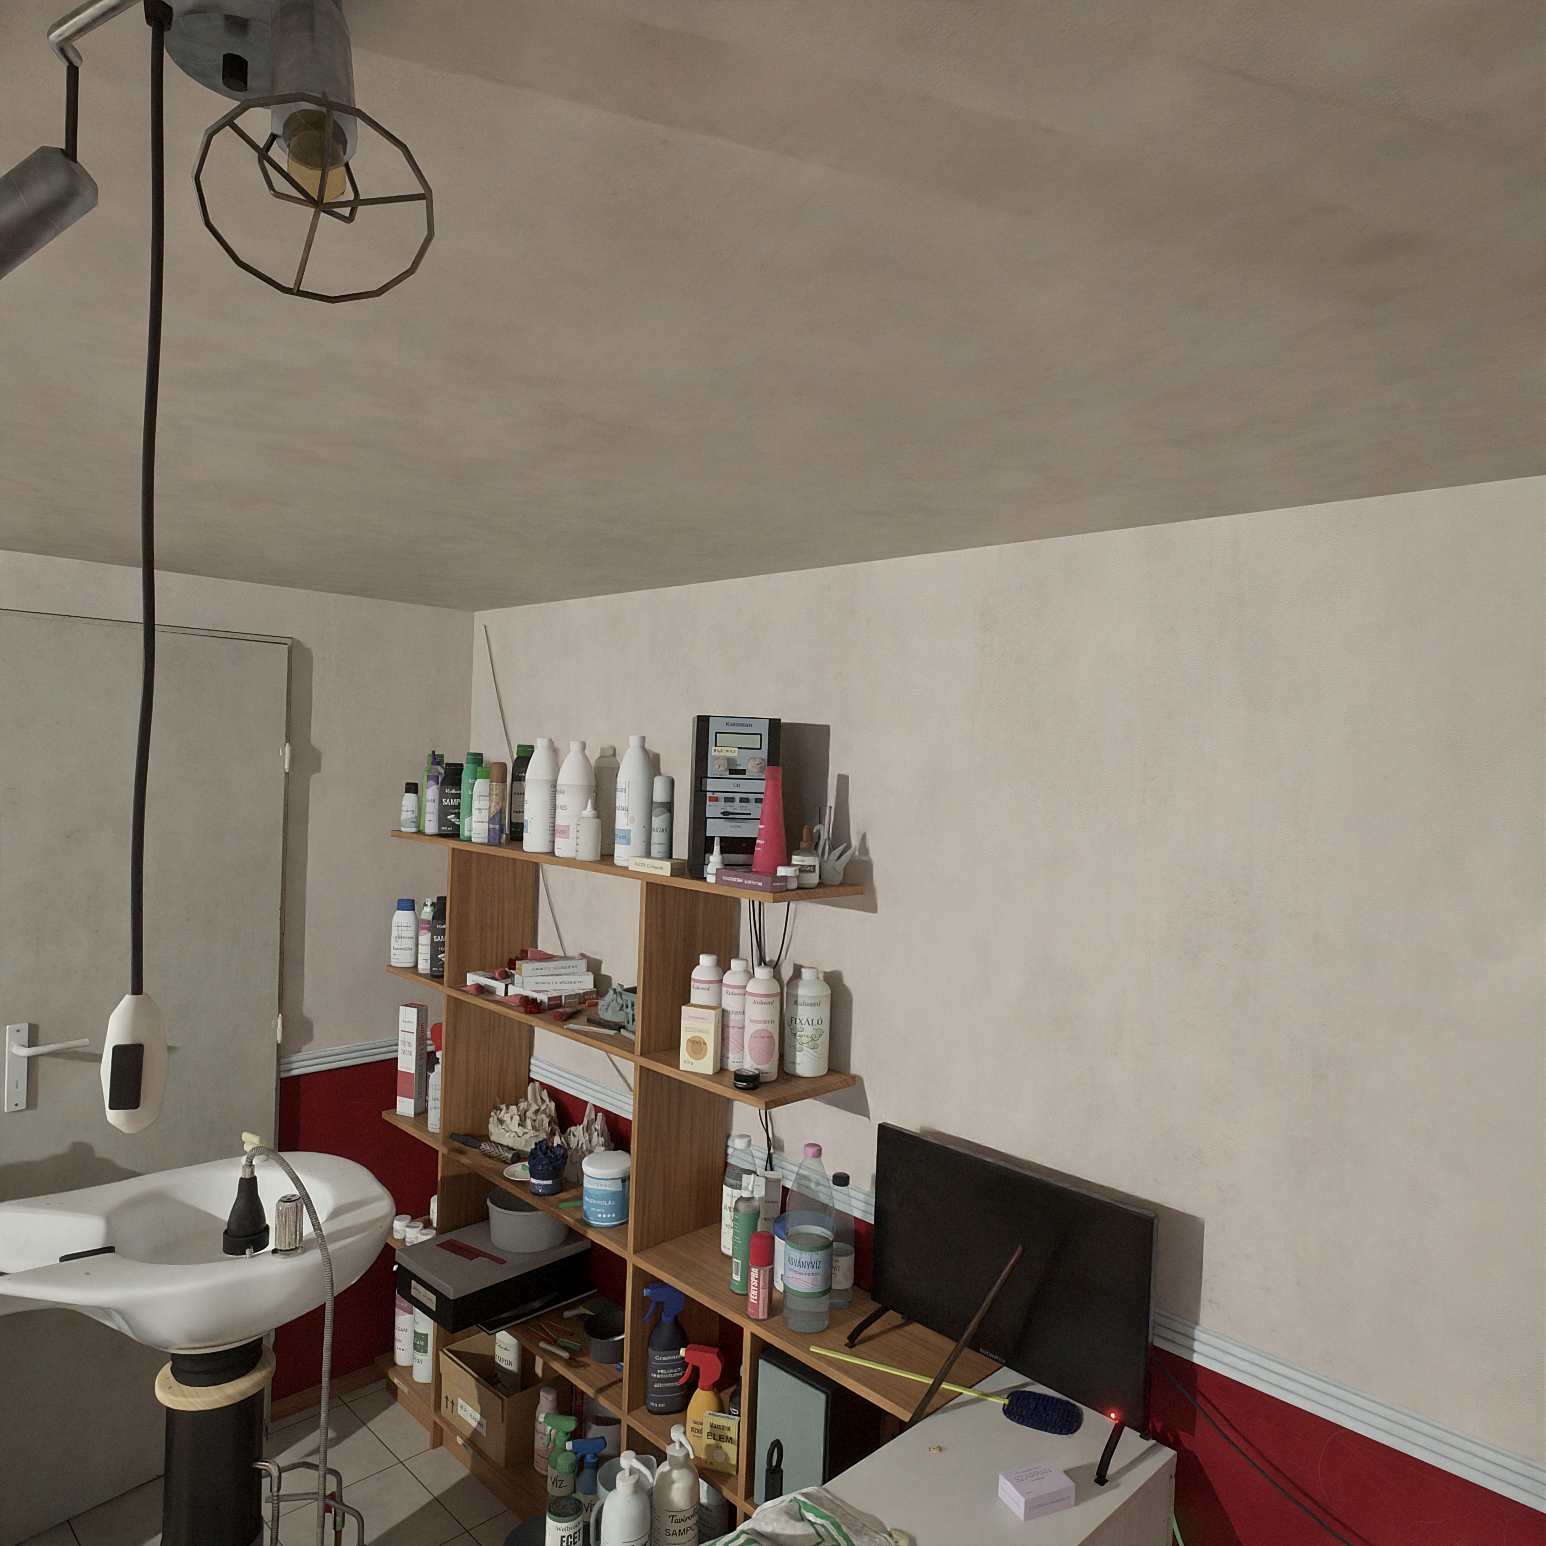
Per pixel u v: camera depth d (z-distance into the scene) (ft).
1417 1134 4.825
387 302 3.187
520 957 8.779
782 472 4.941
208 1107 8.954
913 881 6.816
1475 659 4.689
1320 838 5.124
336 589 9.408
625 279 2.970
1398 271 2.752
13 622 7.714
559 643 9.608
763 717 7.780
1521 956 4.559
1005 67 2.003
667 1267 7.179
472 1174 9.413
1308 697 5.169
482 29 1.952
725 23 1.911
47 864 7.949
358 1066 10.019
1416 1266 4.821
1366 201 2.423
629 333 3.355
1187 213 2.504
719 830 6.989
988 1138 6.404
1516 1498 4.518
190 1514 6.432
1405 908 4.868
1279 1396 5.189
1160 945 5.673
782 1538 4.665
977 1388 5.927
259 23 1.726
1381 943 4.935
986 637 6.453
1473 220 2.487
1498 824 4.623
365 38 1.989
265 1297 6.003
